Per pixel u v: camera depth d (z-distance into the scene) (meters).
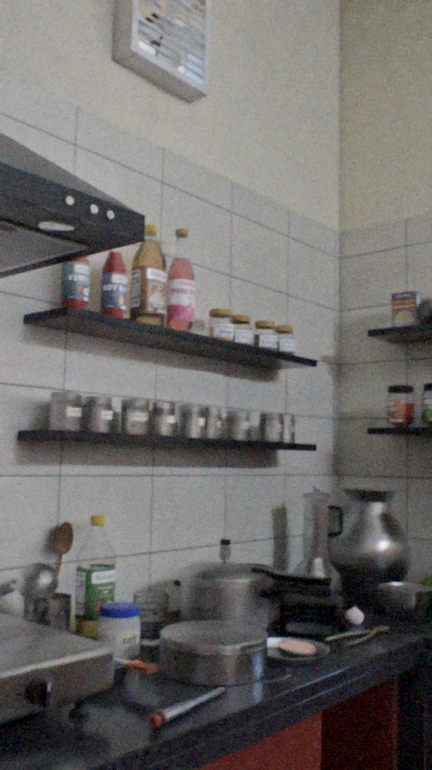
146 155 1.926
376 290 2.556
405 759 1.677
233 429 2.017
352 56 2.721
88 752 0.982
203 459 2.044
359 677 1.463
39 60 1.680
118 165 1.847
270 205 2.351
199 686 1.283
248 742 1.183
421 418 2.401
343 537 2.242
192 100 2.064
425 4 2.538
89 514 1.723
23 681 1.005
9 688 0.987
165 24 1.935
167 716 1.085
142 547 1.849
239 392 2.182
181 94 2.031
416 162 2.506
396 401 2.313
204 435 1.938
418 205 2.487
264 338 2.110
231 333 1.971
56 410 1.558
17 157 1.141
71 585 1.672
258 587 1.678
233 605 1.642
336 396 2.609
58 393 1.561
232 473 2.139
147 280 1.758
